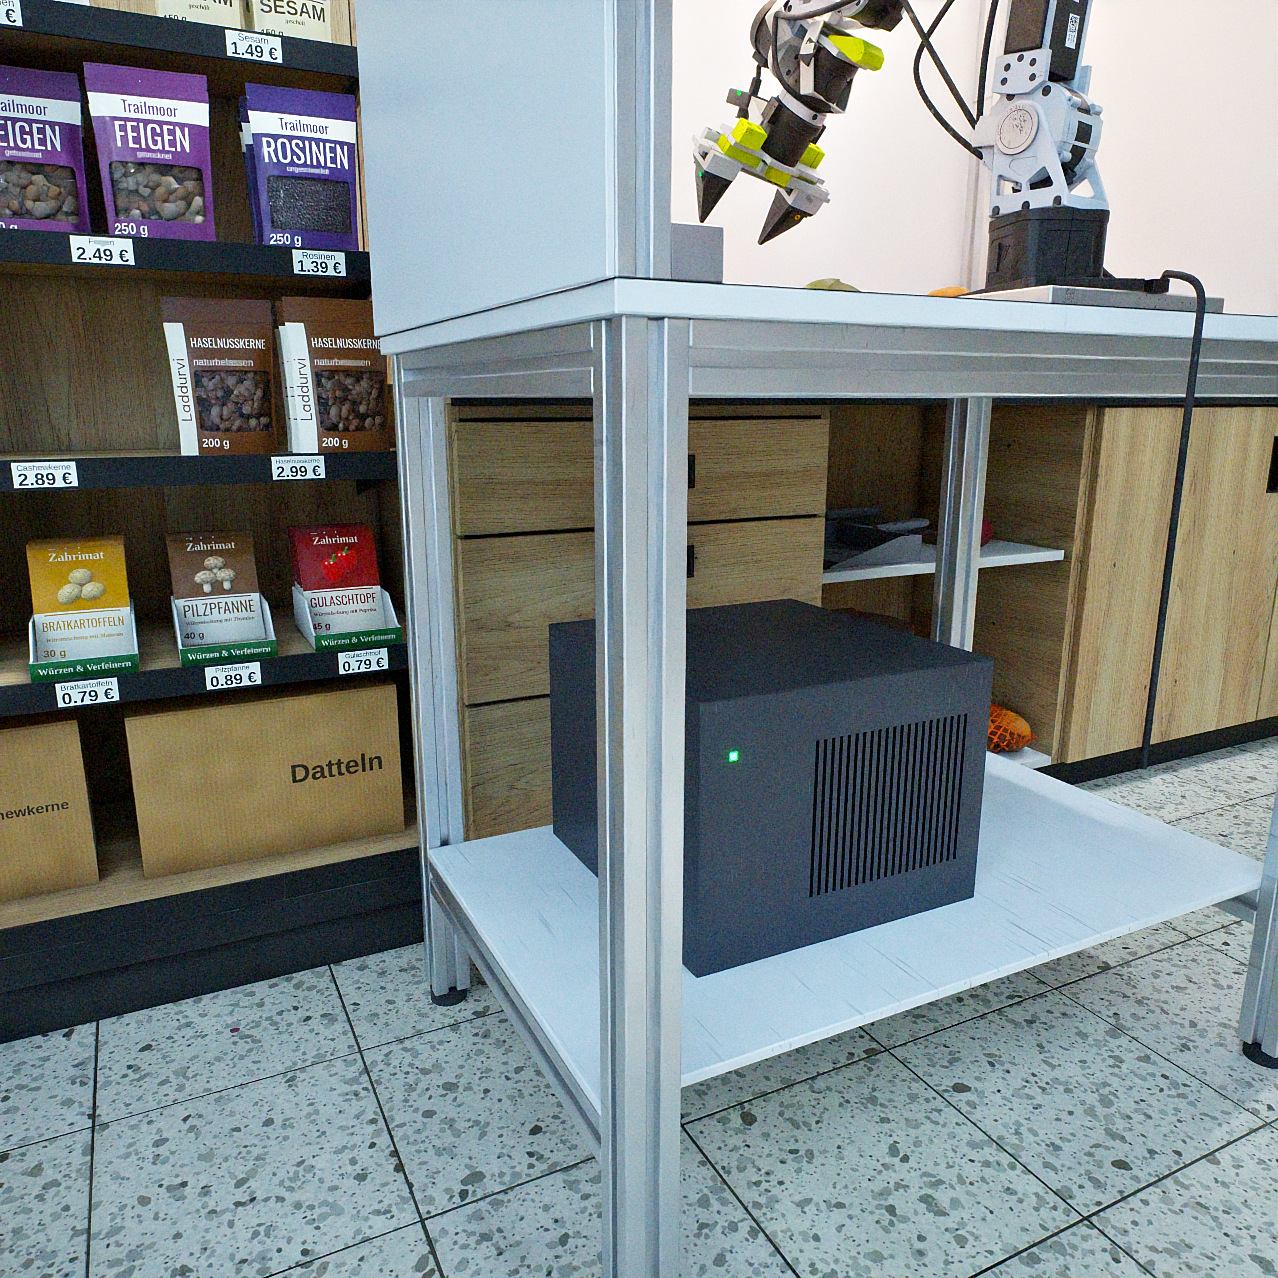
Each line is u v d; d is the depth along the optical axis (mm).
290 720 1414
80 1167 1070
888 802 1068
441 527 1210
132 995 1336
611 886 759
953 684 1074
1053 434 1936
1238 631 2188
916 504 2290
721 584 1553
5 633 1507
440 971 1336
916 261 1515
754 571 1576
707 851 972
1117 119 1334
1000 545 2010
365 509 1731
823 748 1011
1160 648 854
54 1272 941
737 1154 1088
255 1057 1249
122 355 1518
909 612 2349
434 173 905
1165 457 1960
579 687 1196
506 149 740
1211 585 2111
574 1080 872
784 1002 961
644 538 674
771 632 1219
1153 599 2034
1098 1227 993
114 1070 1225
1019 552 1917
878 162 1448
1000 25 1446
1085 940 1074
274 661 1351
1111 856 1269
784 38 1078
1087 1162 1077
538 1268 945
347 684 1471
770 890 1019
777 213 1206
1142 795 2077
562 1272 941
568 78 632
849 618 1297
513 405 1338
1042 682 2024
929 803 1096
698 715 938
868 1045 1272
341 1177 1056
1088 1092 1185
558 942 1068
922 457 2262
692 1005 956
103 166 1256
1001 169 906
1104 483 1896
